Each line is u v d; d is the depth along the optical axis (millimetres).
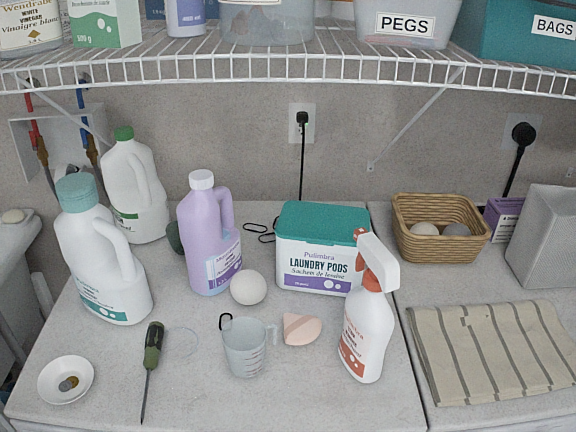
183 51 1015
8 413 580
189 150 1174
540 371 651
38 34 580
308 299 817
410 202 997
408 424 594
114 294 696
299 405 625
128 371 667
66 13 941
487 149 1175
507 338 719
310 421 602
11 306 1109
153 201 922
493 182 1239
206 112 1110
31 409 589
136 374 663
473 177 1229
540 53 556
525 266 823
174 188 1244
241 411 615
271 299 816
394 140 939
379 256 545
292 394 642
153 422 592
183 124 1128
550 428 616
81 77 1034
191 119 1121
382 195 1265
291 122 1124
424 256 884
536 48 552
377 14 567
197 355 701
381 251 553
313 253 771
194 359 694
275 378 667
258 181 1234
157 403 620
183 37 635
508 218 929
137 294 725
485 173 1221
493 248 951
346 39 1003
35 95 1060
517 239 859
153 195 933
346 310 633
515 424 603
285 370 680
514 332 730
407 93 1082
